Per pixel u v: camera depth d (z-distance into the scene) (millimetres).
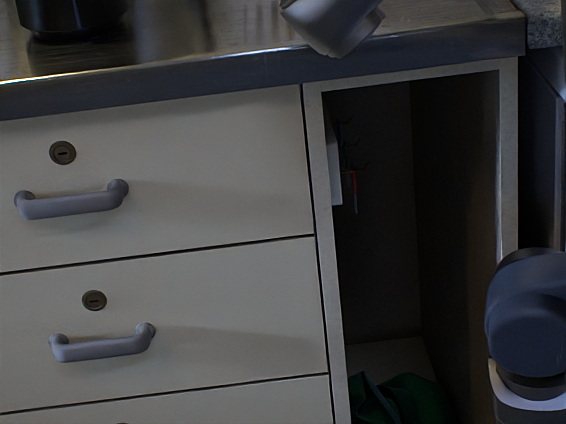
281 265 1180
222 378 1245
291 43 1052
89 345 1180
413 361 1841
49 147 1102
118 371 1233
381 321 1886
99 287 1181
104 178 1121
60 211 1102
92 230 1149
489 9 1080
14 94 1053
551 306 970
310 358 1239
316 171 1130
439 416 1572
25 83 1049
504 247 1184
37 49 1141
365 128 1716
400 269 1839
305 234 1173
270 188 1137
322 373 1254
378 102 1697
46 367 1226
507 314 978
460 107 1310
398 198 1777
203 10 1196
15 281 1172
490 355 1100
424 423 1575
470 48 1056
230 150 1114
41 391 1241
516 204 1161
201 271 1179
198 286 1187
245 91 1085
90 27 1144
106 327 1205
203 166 1121
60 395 1244
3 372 1226
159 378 1241
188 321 1207
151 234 1154
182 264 1173
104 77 1050
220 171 1125
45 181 1120
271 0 1200
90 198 1097
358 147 1731
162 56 1061
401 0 1147
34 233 1147
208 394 1255
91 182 1123
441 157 1483
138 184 1127
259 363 1238
